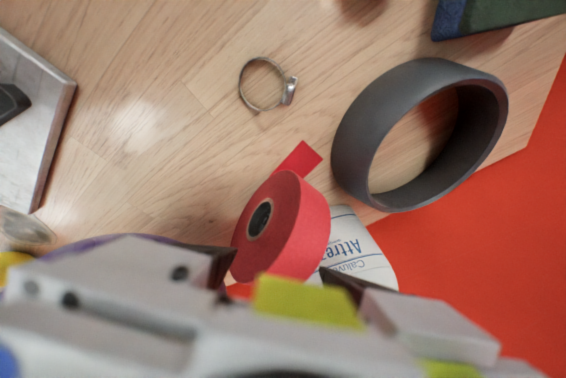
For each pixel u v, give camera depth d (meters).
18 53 0.095
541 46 0.129
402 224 0.244
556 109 0.215
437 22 0.111
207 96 0.133
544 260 0.139
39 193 0.165
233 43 0.114
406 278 0.196
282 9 0.105
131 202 0.191
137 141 0.148
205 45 0.113
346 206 0.220
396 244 0.230
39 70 0.101
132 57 0.111
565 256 0.133
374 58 0.127
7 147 0.128
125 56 0.111
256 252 0.118
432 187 0.181
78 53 0.106
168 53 0.113
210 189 0.191
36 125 0.121
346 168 0.159
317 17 0.109
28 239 0.213
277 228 0.113
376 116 0.123
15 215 0.185
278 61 0.123
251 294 0.319
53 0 0.090
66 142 0.141
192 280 0.050
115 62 0.112
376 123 0.123
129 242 0.060
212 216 0.218
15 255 0.215
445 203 0.226
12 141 0.126
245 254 0.130
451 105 0.156
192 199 0.197
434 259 0.192
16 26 0.094
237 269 0.127
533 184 0.179
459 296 0.158
